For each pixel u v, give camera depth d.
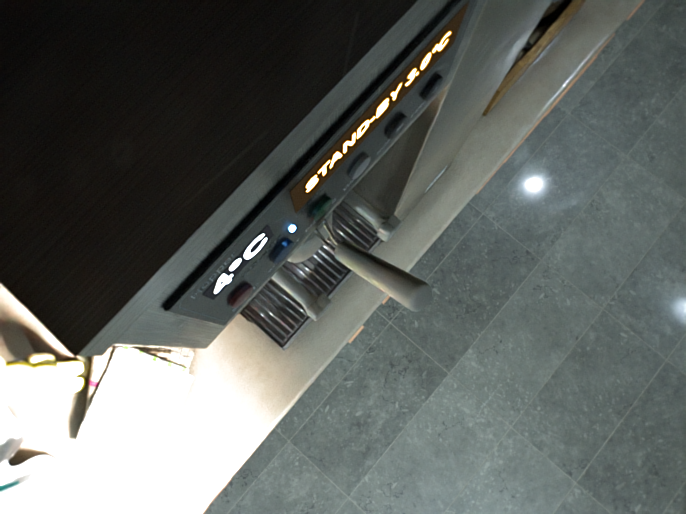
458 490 1.716
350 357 1.812
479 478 1.723
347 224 0.932
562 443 1.744
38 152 0.183
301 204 0.265
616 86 2.020
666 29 2.070
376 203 0.764
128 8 0.195
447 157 0.782
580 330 1.823
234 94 0.187
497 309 1.842
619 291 1.850
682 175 1.940
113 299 0.171
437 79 0.312
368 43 0.190
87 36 0.192
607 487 1.713
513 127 0.998
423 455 1.741
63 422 0.892
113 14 0.194
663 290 1.849
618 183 1.936
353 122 0.239
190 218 0.177
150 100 0.186
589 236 1.894
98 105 0.186
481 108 0.684
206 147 0.182
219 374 0.906
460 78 0.399
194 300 0.232
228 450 0.879
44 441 0.886
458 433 1.754
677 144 1.966
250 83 0.187
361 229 0.930
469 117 0.642
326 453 1.746
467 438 1.751
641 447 1.738
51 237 0.176
